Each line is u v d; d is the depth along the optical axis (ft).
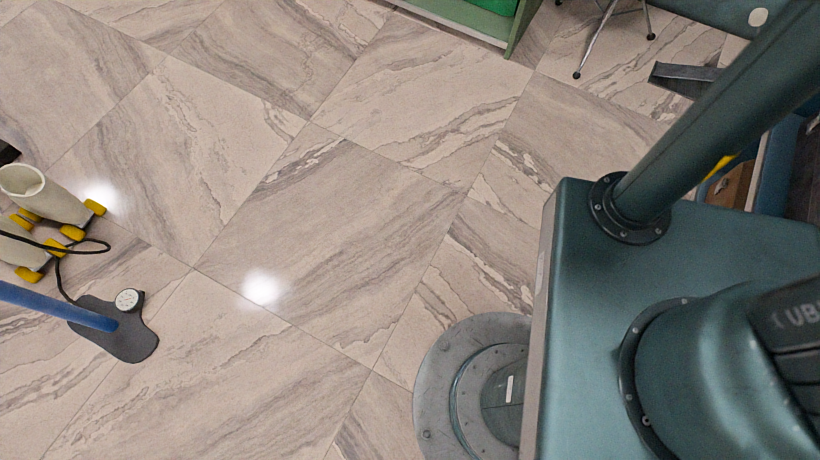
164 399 3.688
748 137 1.055
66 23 5.396
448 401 3.612
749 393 0.961
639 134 4.996
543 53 5.467
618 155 4.867
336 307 4.057
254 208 4.448
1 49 5.190
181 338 3.897
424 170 4.702
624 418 1.303
